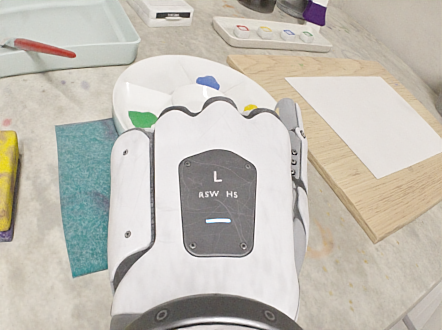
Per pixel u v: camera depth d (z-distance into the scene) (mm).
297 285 114
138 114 316
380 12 783
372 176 347
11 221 208
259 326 74
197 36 483
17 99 299
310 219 295
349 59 571
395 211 319
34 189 239
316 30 646
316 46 556
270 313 78
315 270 259
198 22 520
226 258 112
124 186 133
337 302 243
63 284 199
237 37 509
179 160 139
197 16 536
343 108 431
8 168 207
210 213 123
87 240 222
